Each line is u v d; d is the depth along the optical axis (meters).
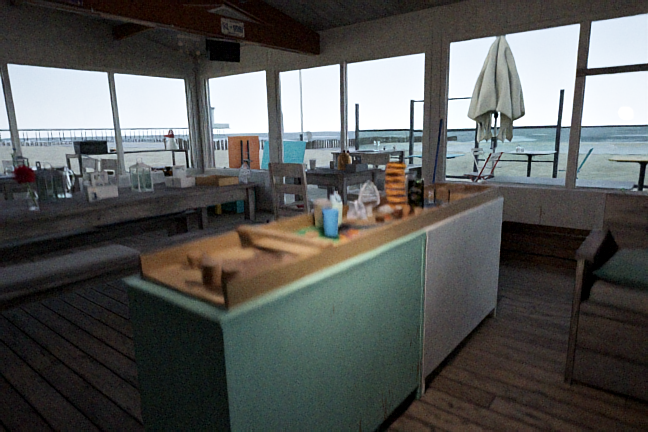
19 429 1.744
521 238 3.753
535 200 4.148
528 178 4.727
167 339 1.128
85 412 1.843
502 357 2.212
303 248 1.467
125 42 6.123
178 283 1.149
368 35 4.957
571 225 3.992
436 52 4.497
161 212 2.940
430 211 1.808
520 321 2.617
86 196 2.690
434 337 1.950
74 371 2.169
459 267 2.101
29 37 5.221
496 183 4.396
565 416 1.752
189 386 1.099
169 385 1.167
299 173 3.833
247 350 1.033
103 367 2.197
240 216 6.092
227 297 0.991
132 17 3.546
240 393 1.030
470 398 1.881
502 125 6.755
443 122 4.597
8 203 2.716
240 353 1.016
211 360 1.012
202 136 7.232
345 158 4.481
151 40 6.404
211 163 7.312
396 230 1.592
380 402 1.606
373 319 1.494
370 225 1.758
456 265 2.066
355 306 1.392
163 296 1.097
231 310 1.001
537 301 2.909
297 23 5.055
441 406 1.832
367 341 1.479
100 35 5.851
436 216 1.862
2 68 5.058
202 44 6.353
